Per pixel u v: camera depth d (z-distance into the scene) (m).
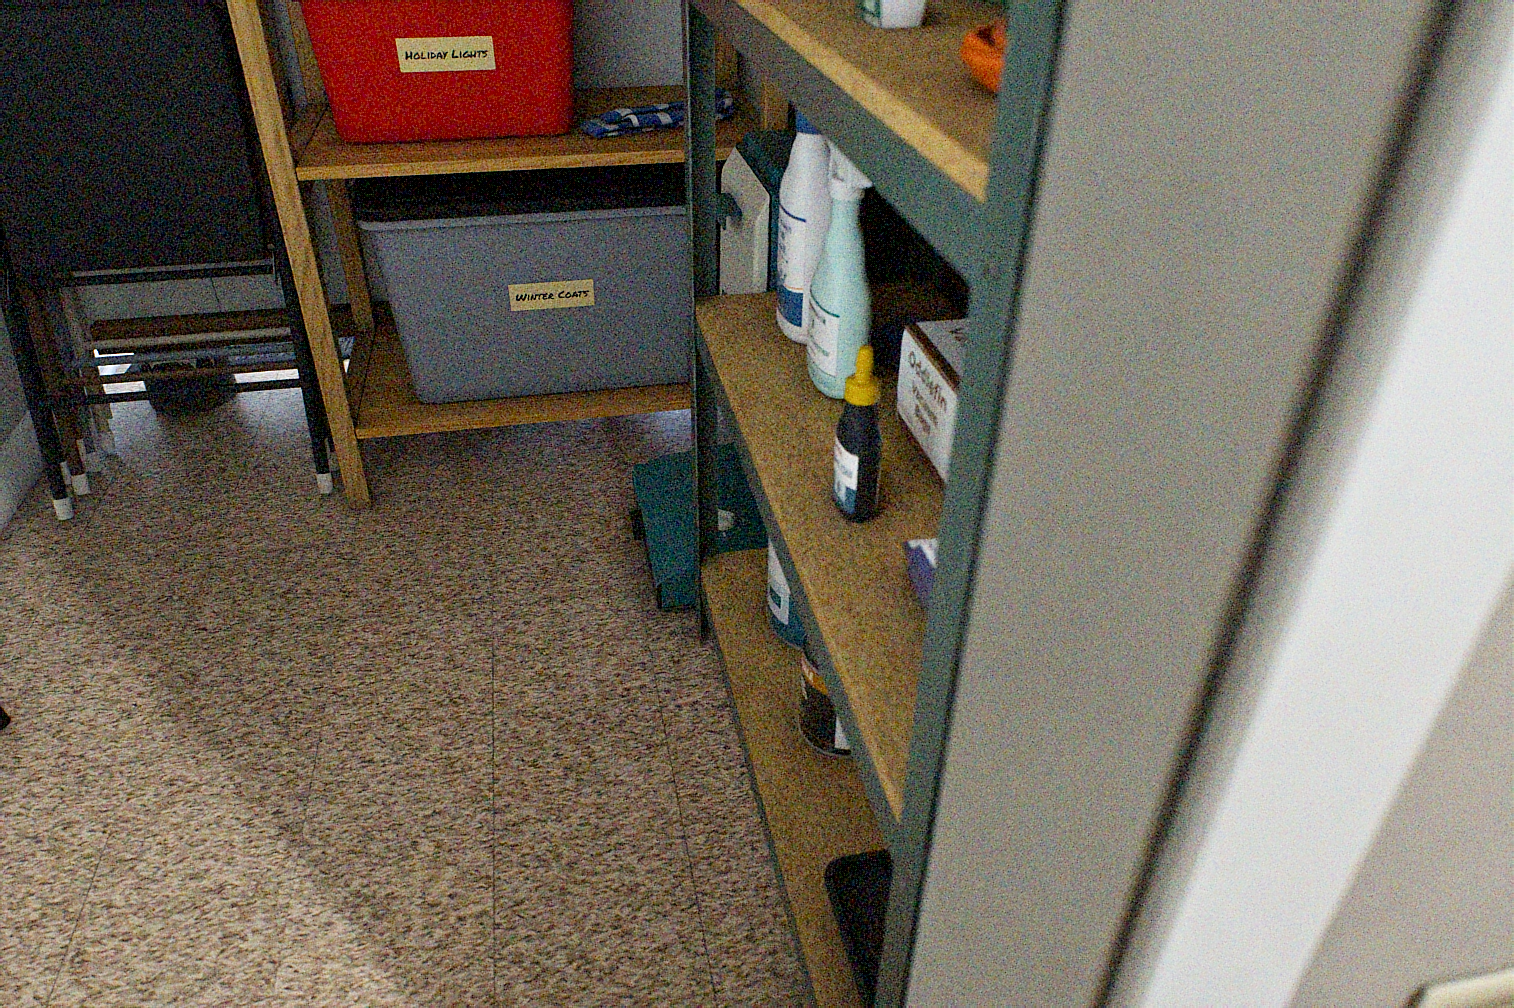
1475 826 0.327
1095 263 0.283
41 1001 1.097
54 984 1.112
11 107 1.597
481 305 1.751
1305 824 0.281
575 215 1.678
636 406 1.861
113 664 1.522
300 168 1.534
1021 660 0.357
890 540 0.875
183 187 1.685
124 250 1.702
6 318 1.692
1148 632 0.276
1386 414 0.205
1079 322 0.295
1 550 1.749
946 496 0.497
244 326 2.104
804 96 0.684
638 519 1.734
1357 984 0.371
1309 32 0.198
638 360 1.875
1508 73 0.170
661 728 1.428
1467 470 0.218
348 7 1.514
